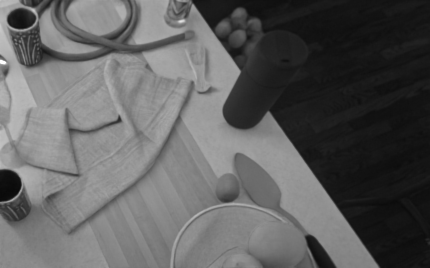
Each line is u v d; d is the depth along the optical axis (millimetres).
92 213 608
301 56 526
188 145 663
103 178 636
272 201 623
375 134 1536
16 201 534
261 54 529
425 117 1565
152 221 612
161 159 653
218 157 655
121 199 626
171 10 729
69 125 662
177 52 737
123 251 595
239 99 612
